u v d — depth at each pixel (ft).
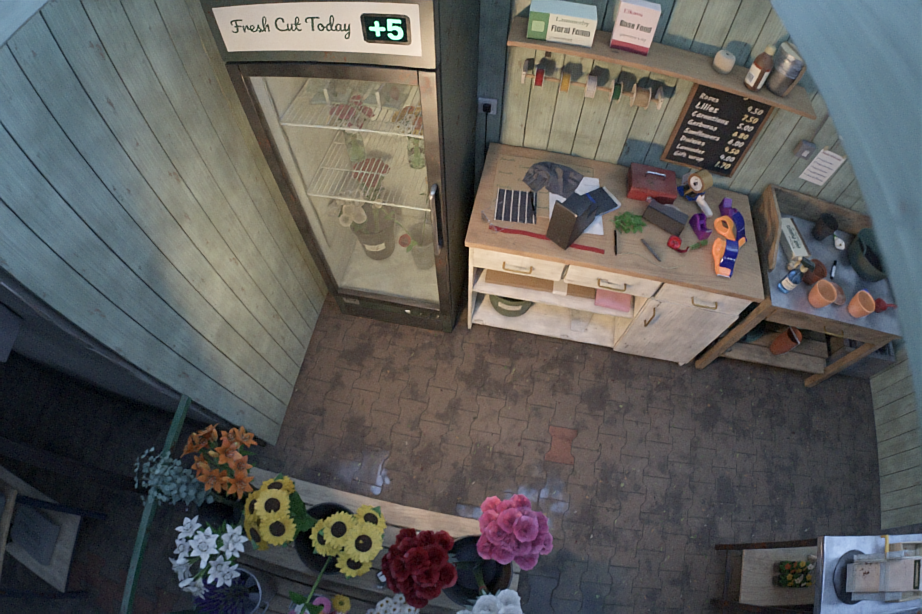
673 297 6.540
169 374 4.606
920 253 0.370
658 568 7.048
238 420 6.312
